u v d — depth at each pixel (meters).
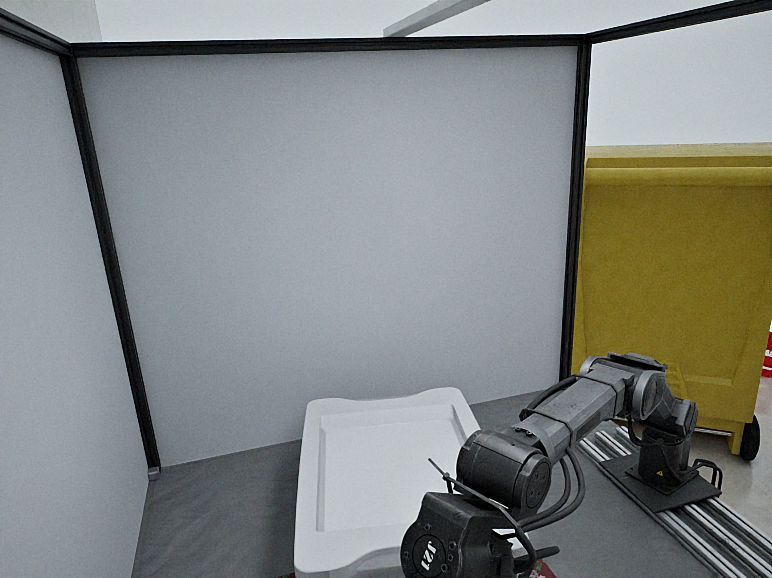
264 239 1.027
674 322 2.287
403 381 1.202
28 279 0.593
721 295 2.187
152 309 1.006
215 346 1.059
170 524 0.943
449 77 1.038
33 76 0.705
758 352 2.185
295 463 1.090
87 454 0.711
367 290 1.115
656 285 2.266
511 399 1.283
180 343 1.038
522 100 1.092
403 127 1.040
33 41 0.672
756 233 2.072
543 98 1.104
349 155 1.027
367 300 1.122
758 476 2.278
